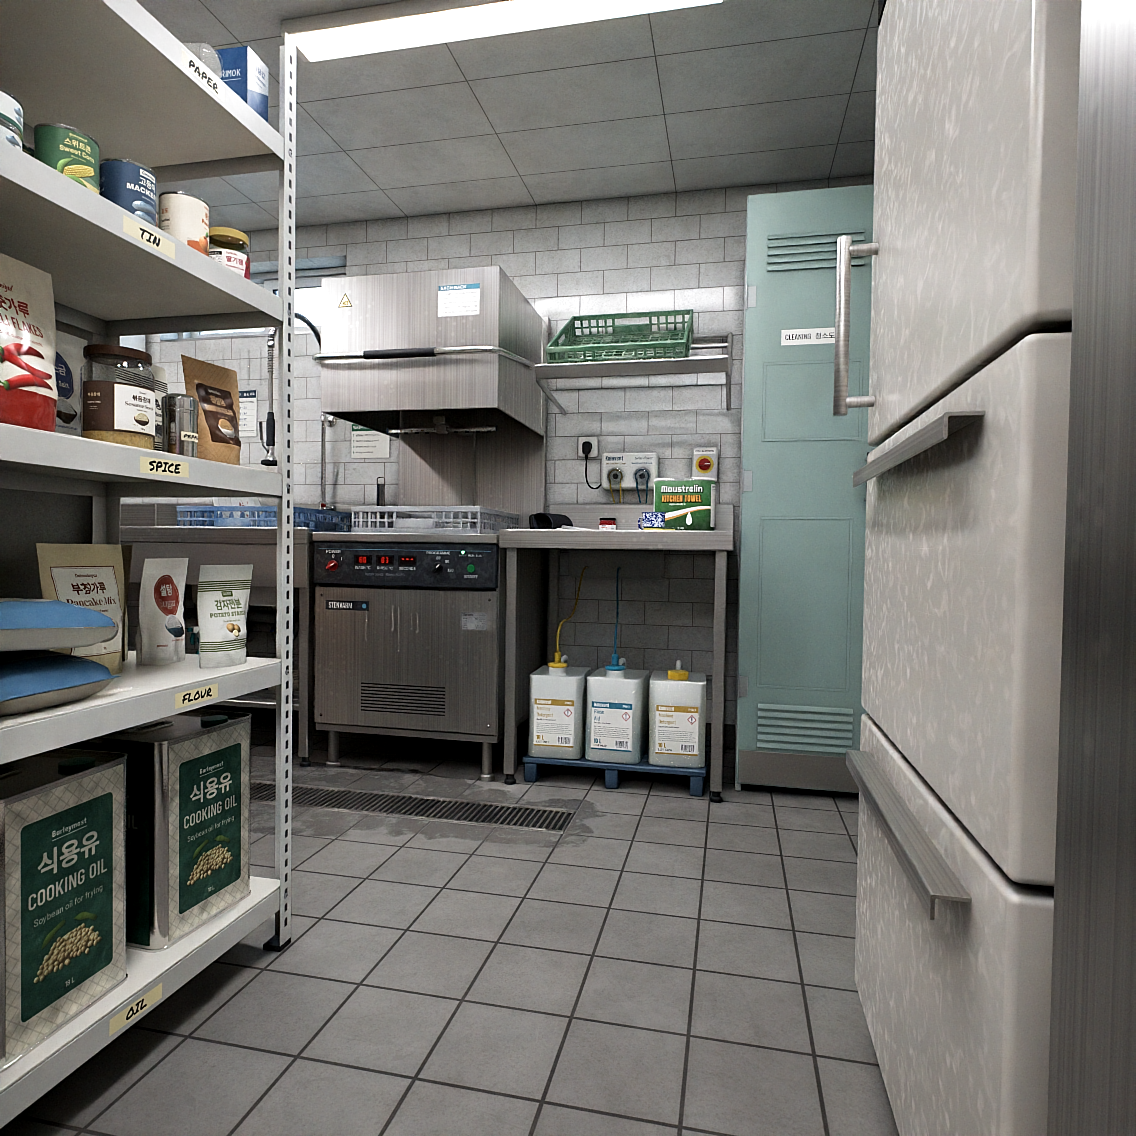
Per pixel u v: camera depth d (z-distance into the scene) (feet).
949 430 2.383
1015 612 1.866
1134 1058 1.261
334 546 8.591
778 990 4.443
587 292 10.257
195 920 4.218
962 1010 2.211
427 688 8.423
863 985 3.779
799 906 5.509
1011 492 1.905
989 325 2.097
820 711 7.901
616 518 10.152
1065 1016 1.518
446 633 8.359
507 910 5.380
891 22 3.564
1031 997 1.855
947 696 2.427
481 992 4.378
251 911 4.495
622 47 7.126
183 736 4.099
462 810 7.463
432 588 8.666
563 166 9.343
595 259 10.223
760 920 5.289
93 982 3.521
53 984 3.302
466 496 10.438
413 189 9.999
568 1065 3.767
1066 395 1.811
